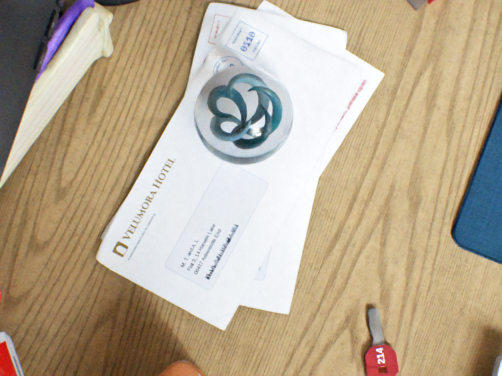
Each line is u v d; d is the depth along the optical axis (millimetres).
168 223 842
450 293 842
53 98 804
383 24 883
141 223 841
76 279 835
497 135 865
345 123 865
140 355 825
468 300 841
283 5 884
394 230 850
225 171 851
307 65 871
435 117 869
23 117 766
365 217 851
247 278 835
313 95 866
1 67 649
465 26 885
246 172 852
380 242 848
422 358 831
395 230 850
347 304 837
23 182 848
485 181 858
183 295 831
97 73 867
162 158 852
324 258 844
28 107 765
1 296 806
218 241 840
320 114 863
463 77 876
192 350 827
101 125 859
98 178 851
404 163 861
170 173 850
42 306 830
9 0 635
